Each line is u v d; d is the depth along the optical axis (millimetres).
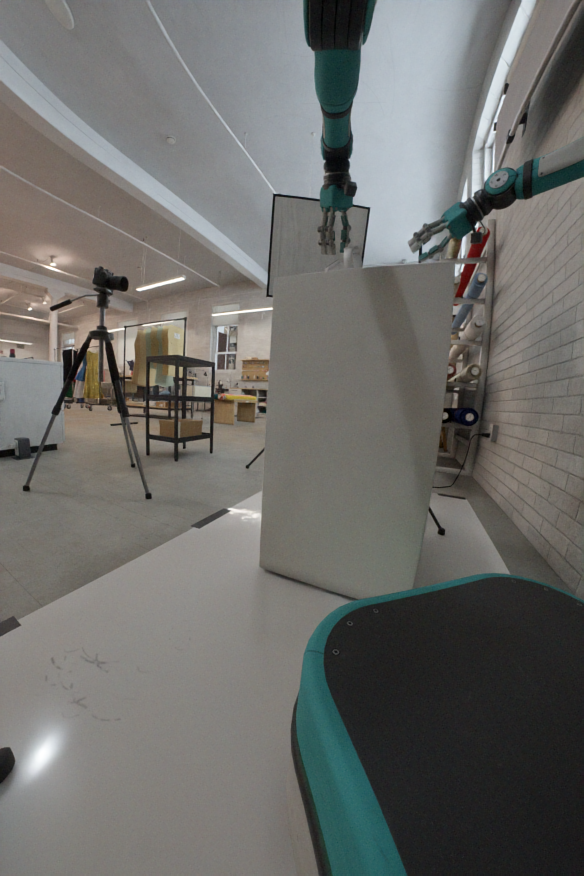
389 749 167
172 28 2036
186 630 562
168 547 891
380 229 5084
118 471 1707
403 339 567
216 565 815
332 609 658
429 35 1992
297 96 2554
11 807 261
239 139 3181
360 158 3382
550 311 1014
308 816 184
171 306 9583
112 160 3244
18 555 738
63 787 277
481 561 883
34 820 254
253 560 856
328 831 158
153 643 518
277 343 693
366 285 584
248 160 3563
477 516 1294
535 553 929
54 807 263
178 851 241
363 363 609
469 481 1975
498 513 1339
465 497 1590
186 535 981
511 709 189
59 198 3869
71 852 238
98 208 4566
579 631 264
